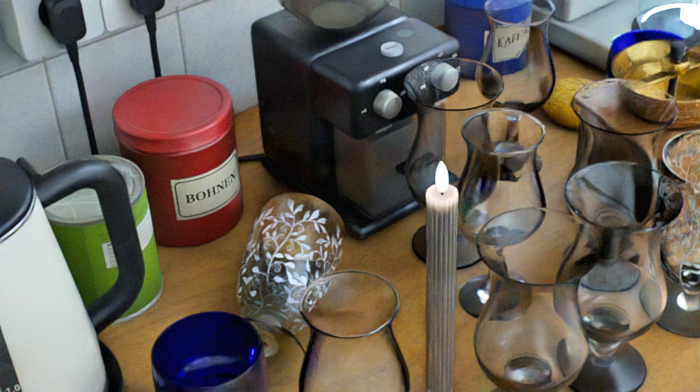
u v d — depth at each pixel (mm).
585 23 1329
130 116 1038
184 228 1070
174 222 1065
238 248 1081
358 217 1083
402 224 1101
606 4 1355
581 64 1332
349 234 1092
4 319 780
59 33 1005
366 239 1084
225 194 1073
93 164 842
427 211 793
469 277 1034
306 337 979
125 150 1040
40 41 1023
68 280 840
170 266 1064
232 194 1084
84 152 1164
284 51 1043
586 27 1321
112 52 1130
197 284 1042
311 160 1087
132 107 1050
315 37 1043
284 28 1060
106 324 918
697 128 1022
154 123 1027
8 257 766
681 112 994
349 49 1023
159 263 1068
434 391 894
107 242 950
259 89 1112
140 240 976
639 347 953
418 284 1029
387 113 989
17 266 774
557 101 1218
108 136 1174
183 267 1062
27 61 1074
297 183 1134
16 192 784
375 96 990
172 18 1157
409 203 1098
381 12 1077
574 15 1322
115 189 859
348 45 1029
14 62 1066
